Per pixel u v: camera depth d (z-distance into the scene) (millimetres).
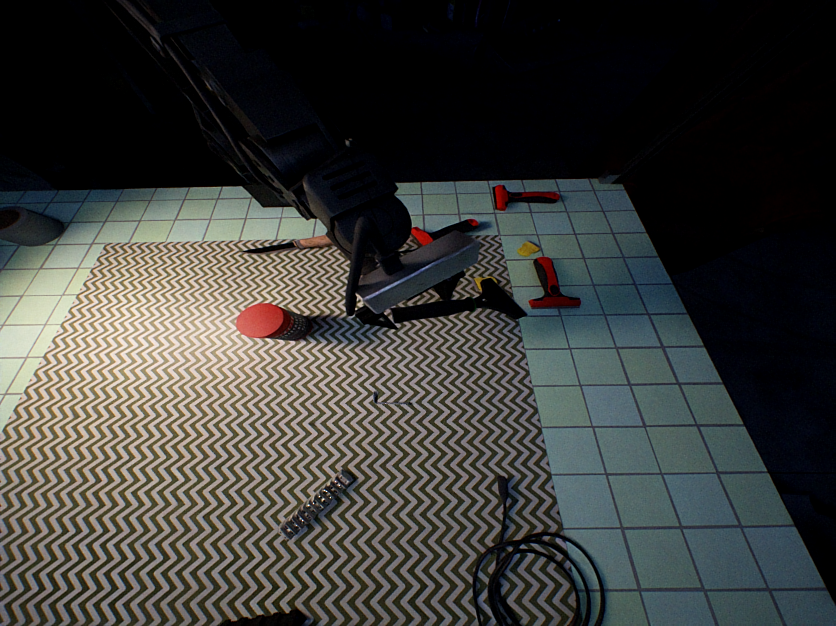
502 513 298
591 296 410
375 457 323
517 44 2142
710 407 341
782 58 628
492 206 489
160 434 337
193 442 333
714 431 330
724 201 857
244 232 473
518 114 1806
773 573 275
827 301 1199
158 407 351
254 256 450
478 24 2243
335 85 1988
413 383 359
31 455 330
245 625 259
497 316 397
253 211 493
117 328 399
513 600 268
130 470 321
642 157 438
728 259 1300
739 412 1014
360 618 265
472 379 360
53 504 308
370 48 1801
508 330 388
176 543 292
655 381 356
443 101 1882
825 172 1534
